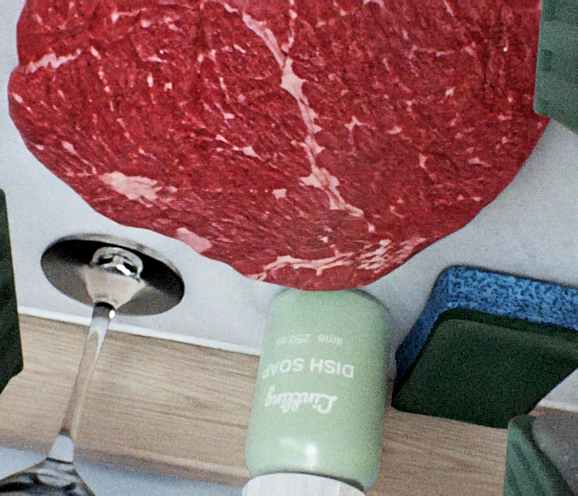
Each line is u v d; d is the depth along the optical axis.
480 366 0.397
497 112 0.290
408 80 0.281
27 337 0.469
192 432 0.452
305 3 0.262
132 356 0.471
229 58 0.283
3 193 0.088
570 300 0.388
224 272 0.420
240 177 0.330
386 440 0.463
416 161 0.311
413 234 0.349
